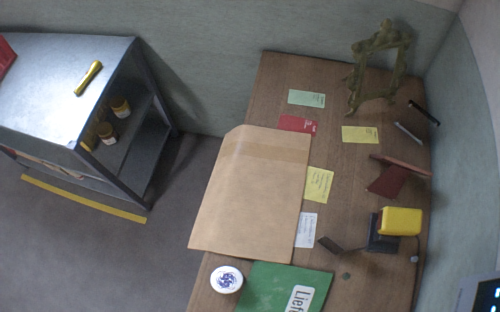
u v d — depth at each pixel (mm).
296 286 677
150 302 1382
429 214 737
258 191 850
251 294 678
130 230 1635
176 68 1411
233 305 674
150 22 1180
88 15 1218
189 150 1898
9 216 1704
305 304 644
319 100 1004
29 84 1159
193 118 1796
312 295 656
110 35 1308
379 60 1036
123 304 1375
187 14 1098
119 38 1245
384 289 637
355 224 763
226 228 796
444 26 801
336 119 958
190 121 1839
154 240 1594
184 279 1454
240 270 730
